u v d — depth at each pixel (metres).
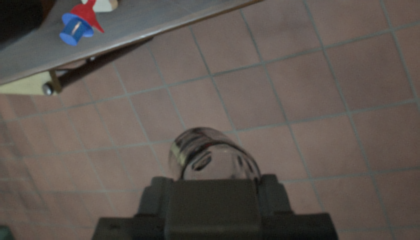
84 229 2.393
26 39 0.755
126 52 1.646
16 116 2.419
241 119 1.642
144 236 0.195
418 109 1.296
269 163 1.630
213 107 1.694
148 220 0.206
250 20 1.517
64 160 2.294
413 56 1.267
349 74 1.385
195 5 0.560
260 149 1.634
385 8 1.276
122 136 2.003
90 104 2.057
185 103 1.759
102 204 2.232
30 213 2.664
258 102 1.585
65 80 1.445
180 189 0.189
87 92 2.044
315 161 1.528
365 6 1.305
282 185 0.245
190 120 1.770
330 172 1.508
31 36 0.746
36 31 0.735
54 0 0.691
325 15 1.377
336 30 1.371
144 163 1.978
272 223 0.200
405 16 1.251
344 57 1.379
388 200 1.420
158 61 1.773
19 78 0.803
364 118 1.395
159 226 0.201
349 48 1.364
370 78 1.352
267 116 1.581
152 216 0.219
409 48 1.268
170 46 1.722
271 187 0.243
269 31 1.491
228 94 1.643
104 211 2.242
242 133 1.657
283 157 1.592
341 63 1.389
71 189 2.340
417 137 1.318
